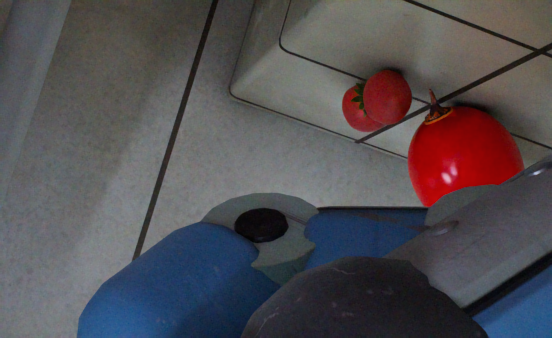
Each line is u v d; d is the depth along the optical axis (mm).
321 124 584
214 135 585
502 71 435
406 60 453
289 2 490
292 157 596
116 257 561
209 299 89
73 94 567
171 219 572
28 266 548
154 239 568
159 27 586
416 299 62
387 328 60
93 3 577
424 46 432
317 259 94
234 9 599
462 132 466
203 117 585
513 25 389
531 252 65
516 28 391
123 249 563
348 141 607
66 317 549
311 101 548
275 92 550
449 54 433
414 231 94
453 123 469
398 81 458
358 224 96
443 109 477
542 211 66
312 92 533
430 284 63
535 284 64
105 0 580
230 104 590
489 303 63
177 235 95
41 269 550
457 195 99
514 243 65
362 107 483
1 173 442
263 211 98
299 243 95
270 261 93
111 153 568
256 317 65
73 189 560
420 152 474
